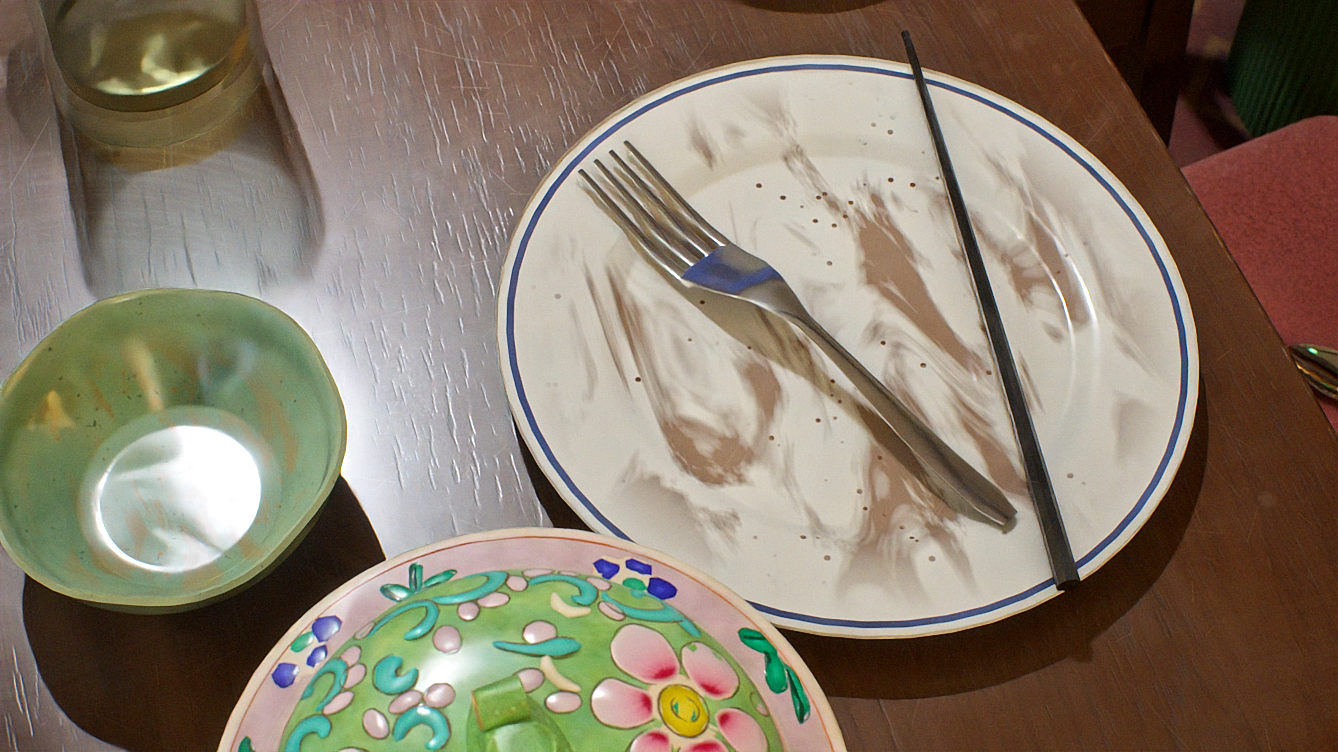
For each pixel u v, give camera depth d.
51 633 0.527
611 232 0.604
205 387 0.561
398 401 0.579
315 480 0.529
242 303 0.547
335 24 0.673
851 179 0.629
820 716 0.397
